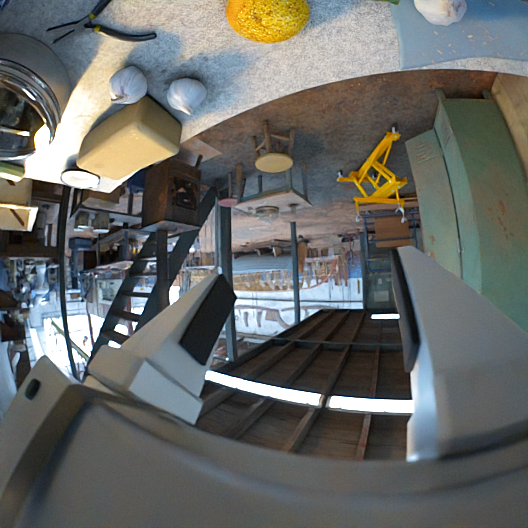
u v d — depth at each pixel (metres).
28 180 0.482
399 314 0.053
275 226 5.142
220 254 2.771
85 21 0.064
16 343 1.120
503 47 0.074
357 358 2.819
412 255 0.053
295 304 4.695
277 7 0.097
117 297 2.176
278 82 0.228
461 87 0.756
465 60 0.124
